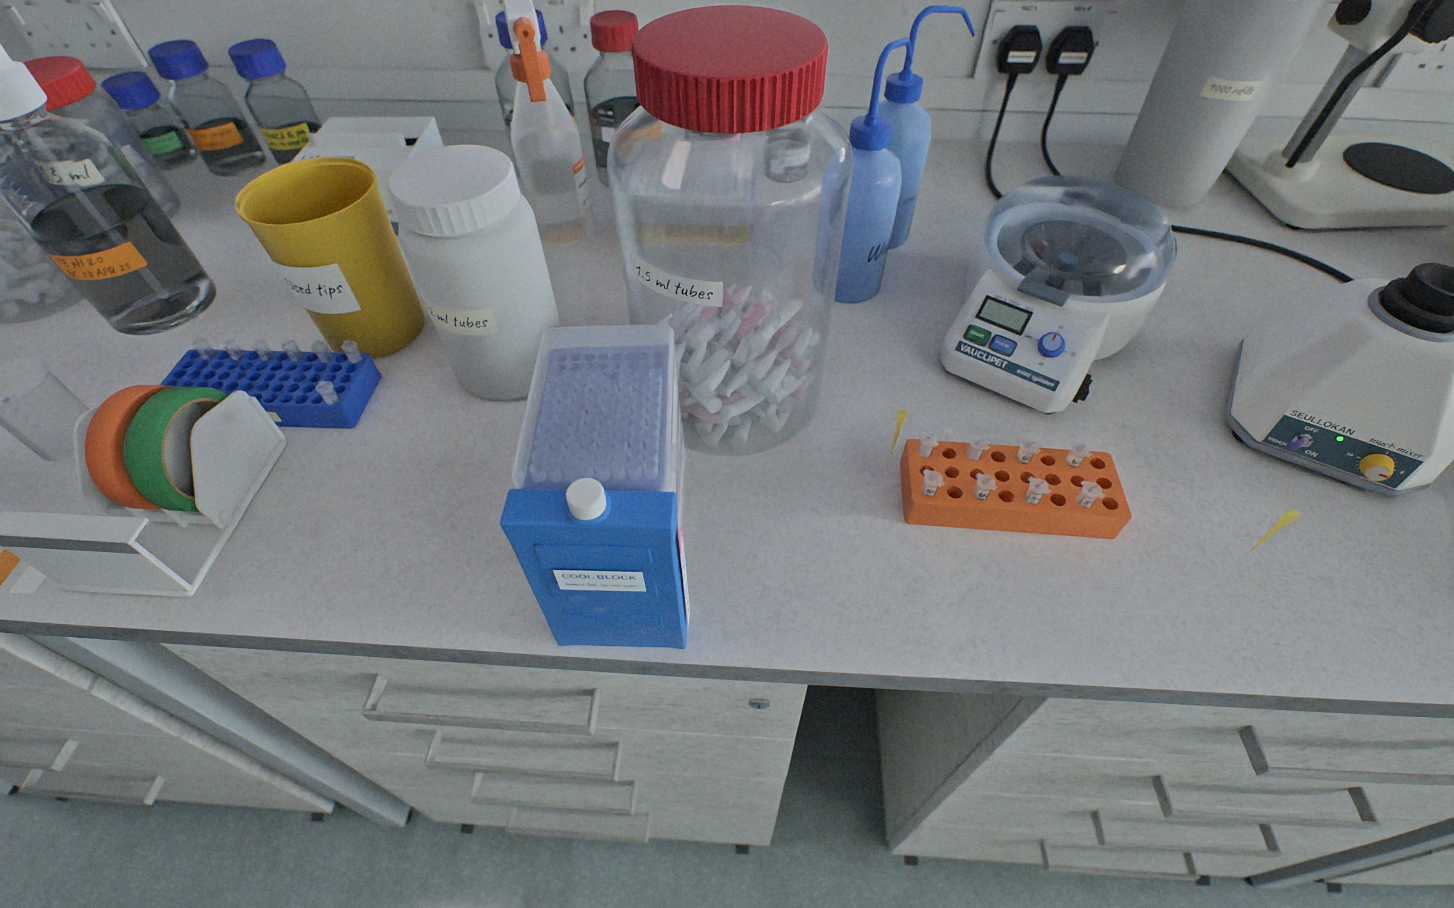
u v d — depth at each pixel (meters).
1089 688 0.442
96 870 1.155
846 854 1.161
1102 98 0.861
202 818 1.207
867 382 0.620
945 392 0.611
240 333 0.675
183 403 0.485
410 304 0.645
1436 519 0.518
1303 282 0.709
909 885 1.130
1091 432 0.579
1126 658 0.451
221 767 0.925
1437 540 0.506
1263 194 0.791
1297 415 0.520
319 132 0.778
